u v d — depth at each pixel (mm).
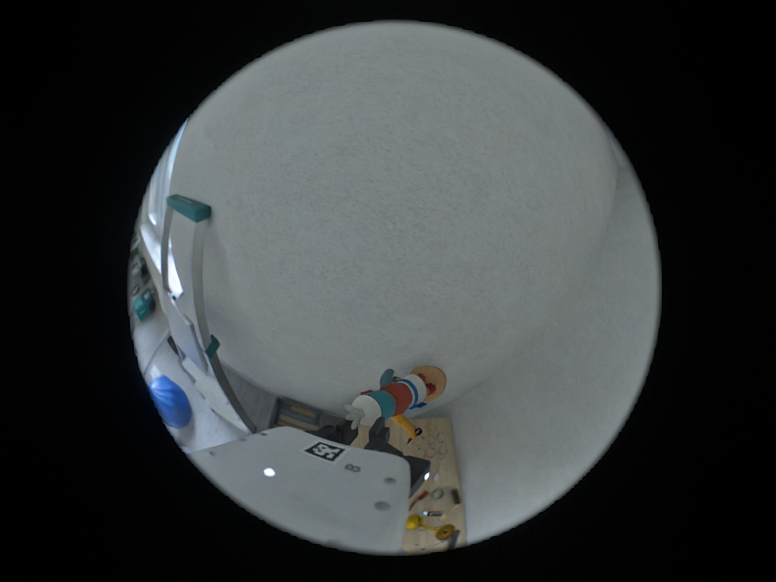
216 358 245
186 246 162
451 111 114
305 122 113
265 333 359
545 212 191
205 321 204
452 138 143
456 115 117
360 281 272
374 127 135
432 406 772
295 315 315
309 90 70
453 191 191
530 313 346
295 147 136
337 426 94
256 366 523
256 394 703
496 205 198
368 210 207
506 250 242
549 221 199
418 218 216
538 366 391
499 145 137
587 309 255
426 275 269
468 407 604
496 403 480
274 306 300
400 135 145
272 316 318
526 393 378
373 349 382
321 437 70
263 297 285
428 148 156
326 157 156
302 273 257
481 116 110
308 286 273
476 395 607
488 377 576
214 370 222
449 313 321
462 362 450
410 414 883
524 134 109
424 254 248
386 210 208
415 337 360
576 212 170
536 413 281
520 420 324
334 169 168
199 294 175
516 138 120
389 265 257
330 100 95
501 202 194
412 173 178
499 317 341
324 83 67
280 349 401
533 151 125
